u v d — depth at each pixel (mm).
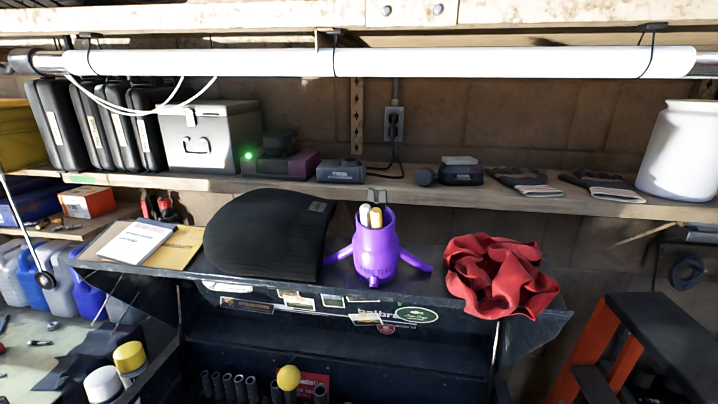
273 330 920
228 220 572
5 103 1023
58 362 1037
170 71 605
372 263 473
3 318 1224
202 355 921
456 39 707
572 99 910
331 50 548
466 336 824
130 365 809
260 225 543
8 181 1069
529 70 508
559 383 1124
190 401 894
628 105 893
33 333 1153
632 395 1037
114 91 813
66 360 1024
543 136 957
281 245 519
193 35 1012
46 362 1036
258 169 859
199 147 869
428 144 1019
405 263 542
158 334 1299
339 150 1073
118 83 865
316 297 812
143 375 800
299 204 589
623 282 1082
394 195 782
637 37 654
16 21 607
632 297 916
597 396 962
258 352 880
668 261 1011
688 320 813
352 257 557
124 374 810
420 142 1020
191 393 917
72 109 853
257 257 508
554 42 748
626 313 865
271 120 1072
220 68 583
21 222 760
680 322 811
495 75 526
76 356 1009
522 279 439
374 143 1047
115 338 1113
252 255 510
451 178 804
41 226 1030
